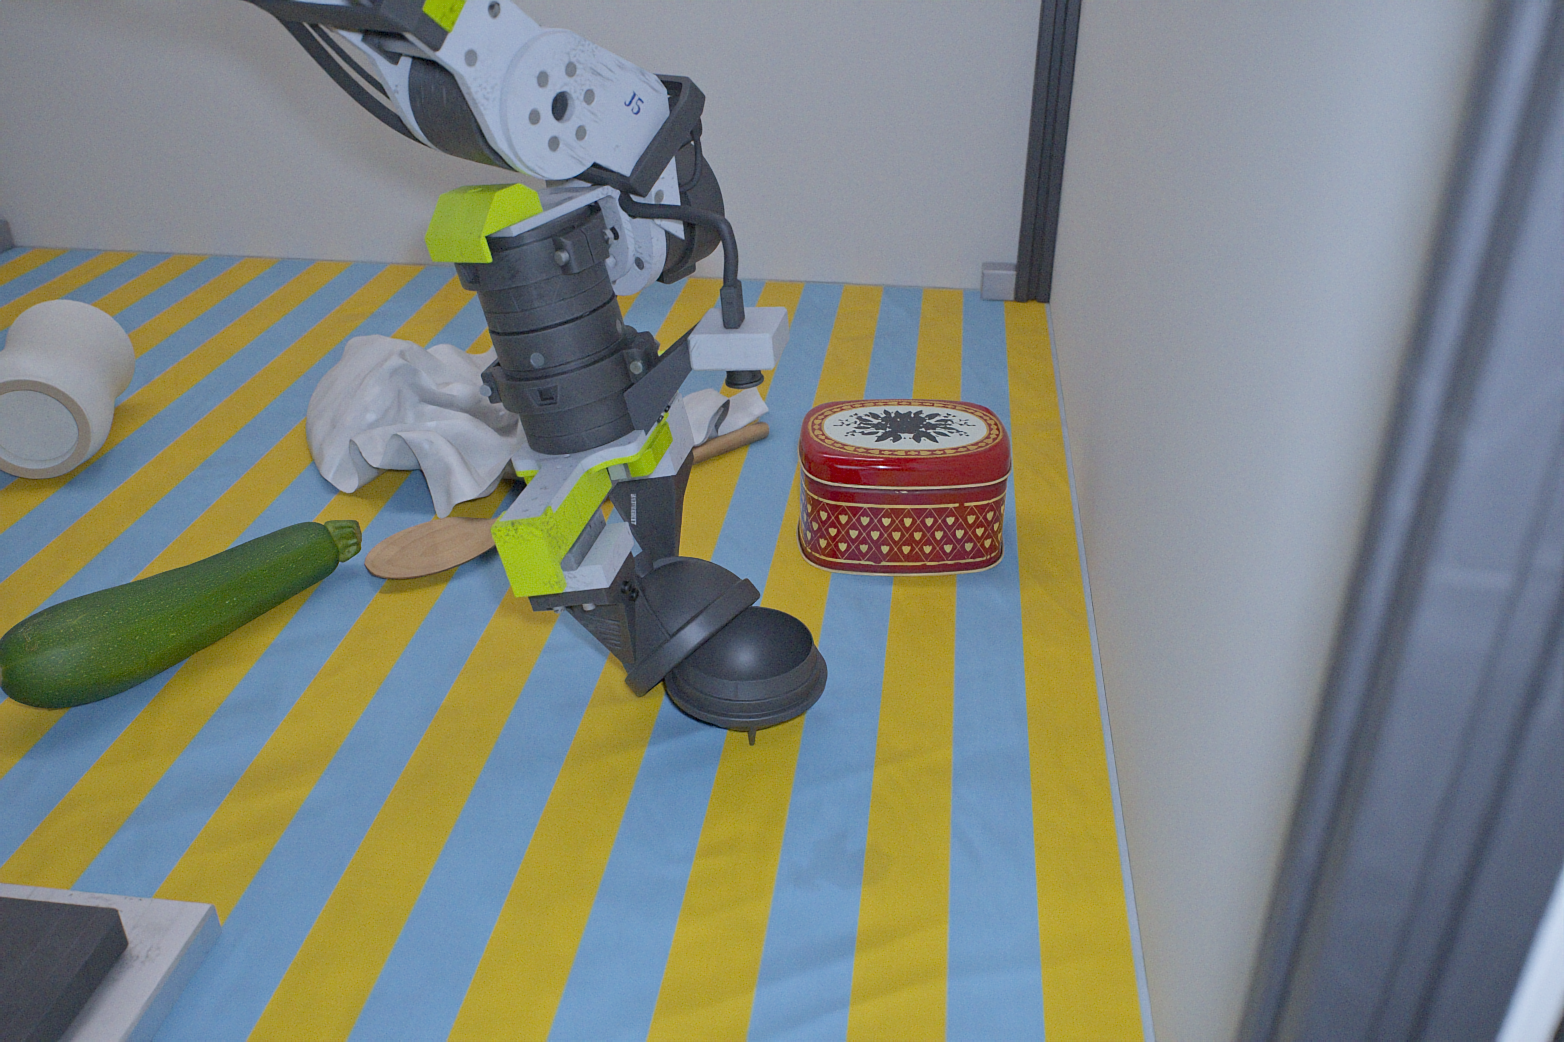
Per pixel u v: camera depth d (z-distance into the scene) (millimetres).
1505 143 160
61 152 1243
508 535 526
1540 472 160
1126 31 753
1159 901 490
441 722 643
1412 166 273
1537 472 160
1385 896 194
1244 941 366
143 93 1206
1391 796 186
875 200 1170
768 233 1197
